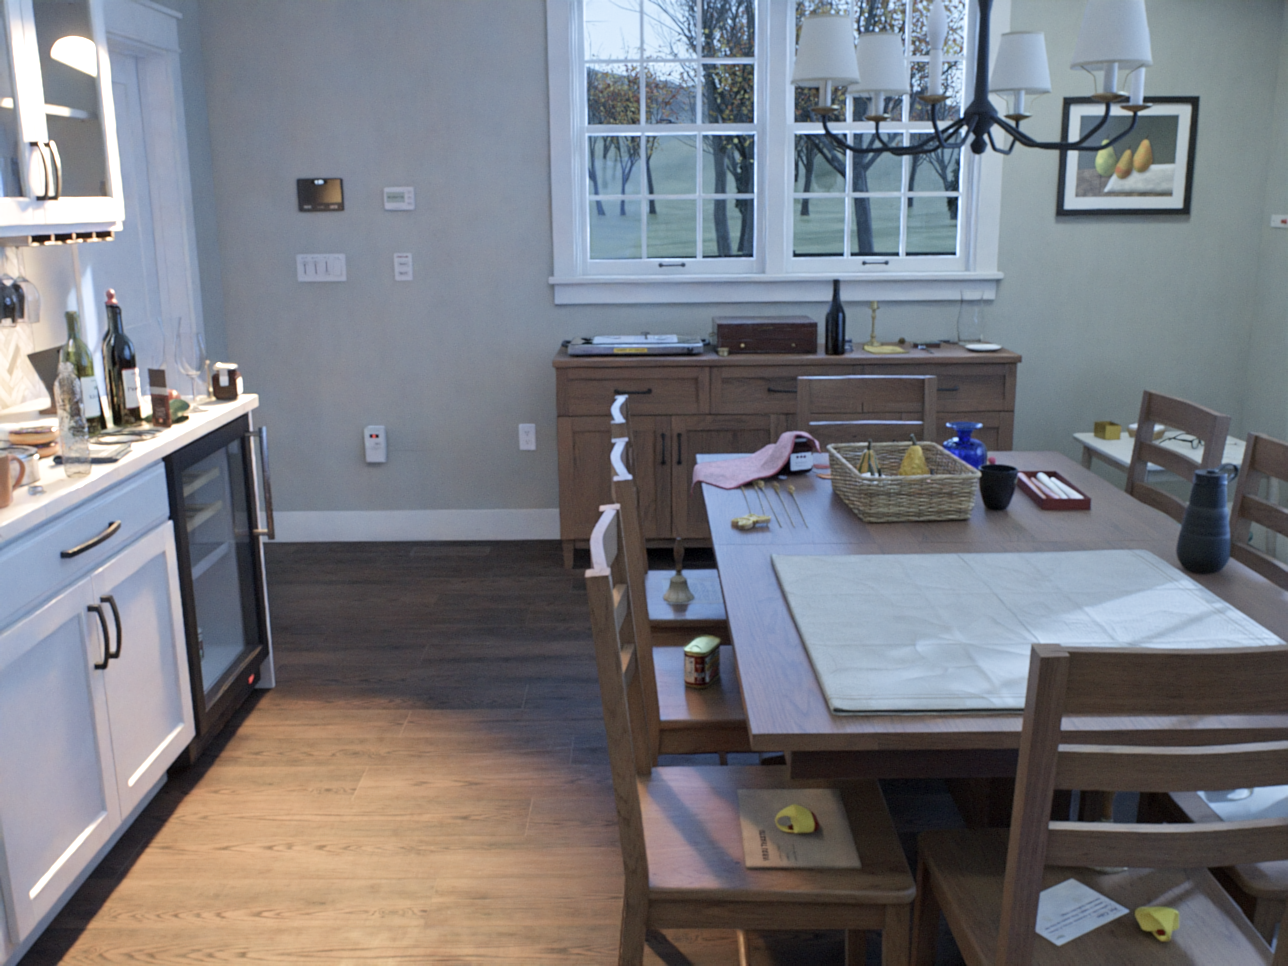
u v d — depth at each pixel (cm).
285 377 520.7
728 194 508.8
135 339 448.7
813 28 224.5
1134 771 143.8
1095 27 200.1
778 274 508.1
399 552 517.9
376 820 293.1
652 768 219.4
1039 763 143.2
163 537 290.3
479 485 531.6
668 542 489.6
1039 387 520.7
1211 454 288.1
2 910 219.4
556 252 506.3
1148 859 147.6
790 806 196.5
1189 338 515.5
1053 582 221.3
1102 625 198.9
